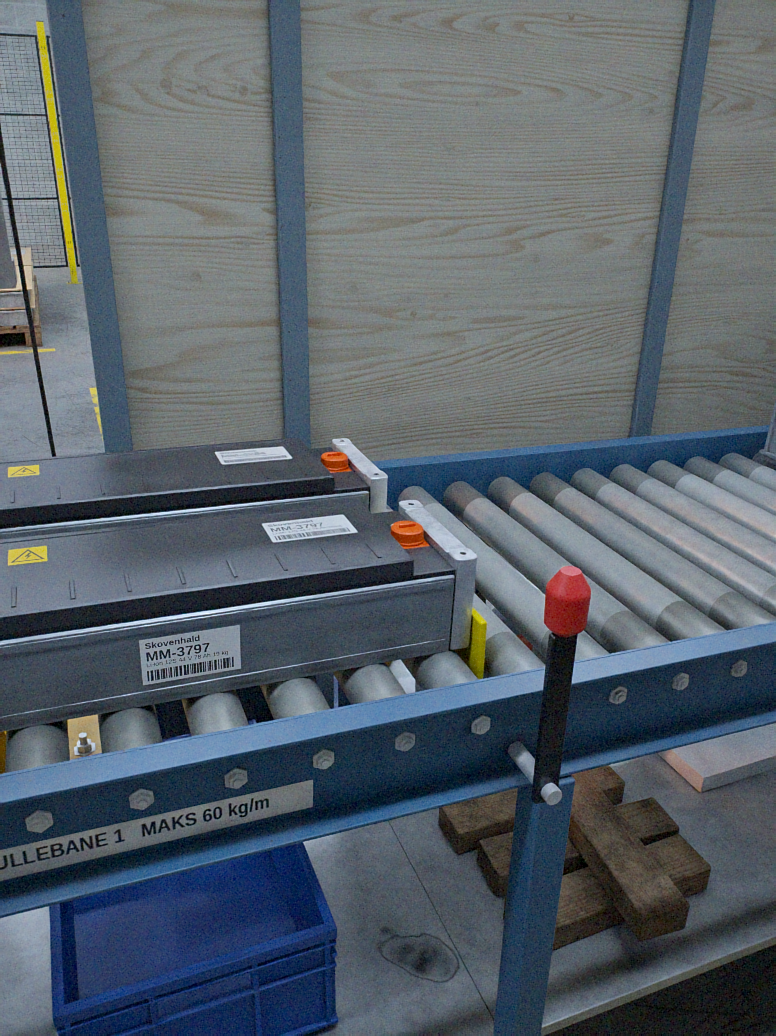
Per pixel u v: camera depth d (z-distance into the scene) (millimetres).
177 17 1049
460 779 780
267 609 737
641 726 851
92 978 1052
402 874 1223
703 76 1323
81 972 1059
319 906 965
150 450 1016
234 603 725
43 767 621
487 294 1351
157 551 767
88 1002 854
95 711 715
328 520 847
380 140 1196
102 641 692
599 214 1368
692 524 1202
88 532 796
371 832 1297
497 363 1407
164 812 676
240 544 788
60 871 662
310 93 1139
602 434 1545
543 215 1333
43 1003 1033
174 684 733
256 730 671
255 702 1834
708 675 858
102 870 665
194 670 734
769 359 1622
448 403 1402
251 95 1113
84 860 665
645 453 1418
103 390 1177
